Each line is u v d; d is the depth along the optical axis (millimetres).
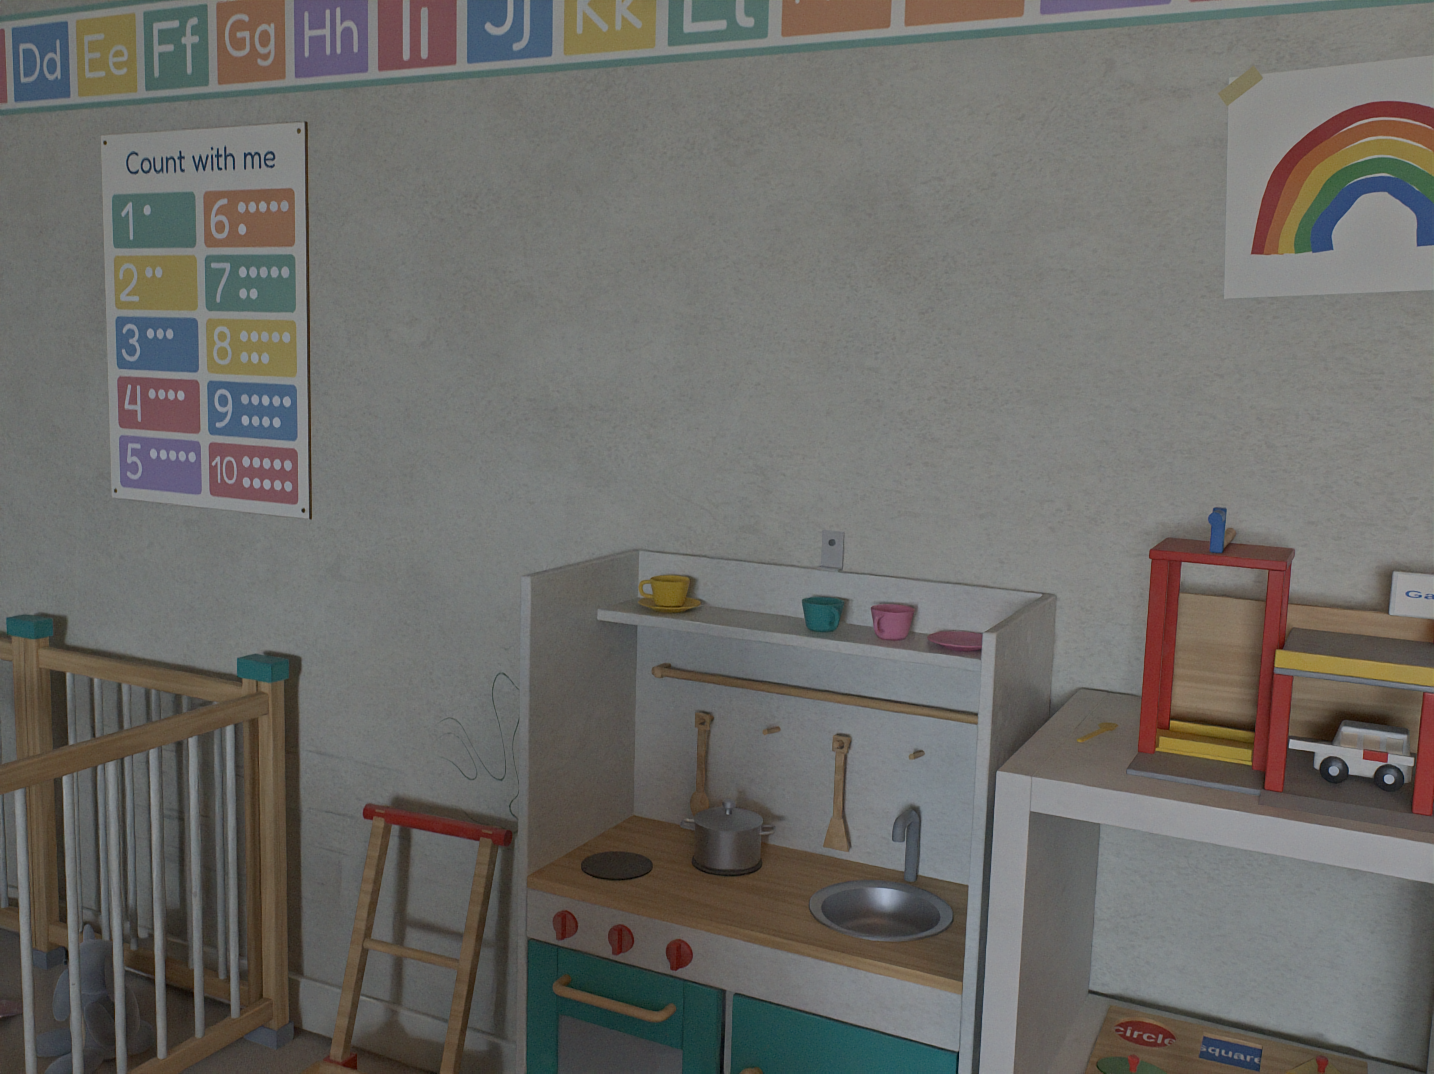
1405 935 1496
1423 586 1335
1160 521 1569
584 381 1907
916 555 1709
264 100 2122
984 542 1667
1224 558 1278
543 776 1702
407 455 2066
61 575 2461
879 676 1725
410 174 2008
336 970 2249
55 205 2365
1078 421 1600
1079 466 1605
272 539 2213
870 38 1666
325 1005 2249
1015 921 1292
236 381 2204
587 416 1911
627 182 1843
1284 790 1231
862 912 1683
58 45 2319
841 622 1741
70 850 1844
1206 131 1503
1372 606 1476
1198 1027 1553
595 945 1650
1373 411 1456
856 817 1760
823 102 1703
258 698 2123
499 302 1959
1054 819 1380
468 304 1985
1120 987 1648
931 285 1664
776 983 1540
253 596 2246
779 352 1766
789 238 1743
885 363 1702
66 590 2459
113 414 2345
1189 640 1449
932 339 1671
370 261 2059
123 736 1900
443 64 1960
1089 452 1598
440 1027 2139
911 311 1679
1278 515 1510
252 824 2190
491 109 1931
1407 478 1448
